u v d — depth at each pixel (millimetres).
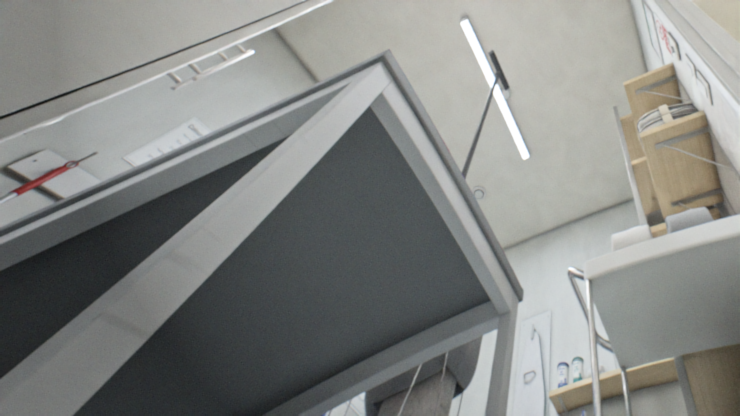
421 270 821
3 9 459
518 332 2889
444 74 2761
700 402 1174
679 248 892
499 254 815
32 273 746
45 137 1699
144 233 730
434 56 2694
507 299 819
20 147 1653
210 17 604
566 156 3128
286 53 2606
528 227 3477
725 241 876
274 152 433
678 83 1538
